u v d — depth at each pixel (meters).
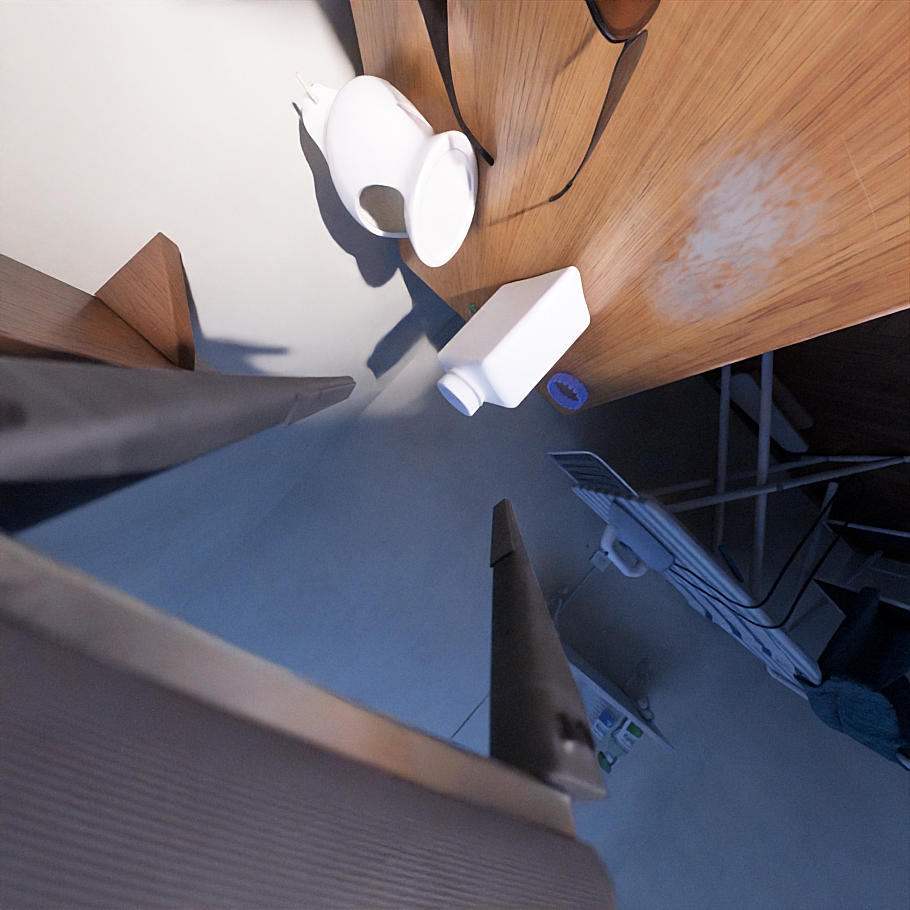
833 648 0.764
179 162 0.195
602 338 0.282
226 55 0.175
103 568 0.445
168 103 0.171
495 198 0.238
